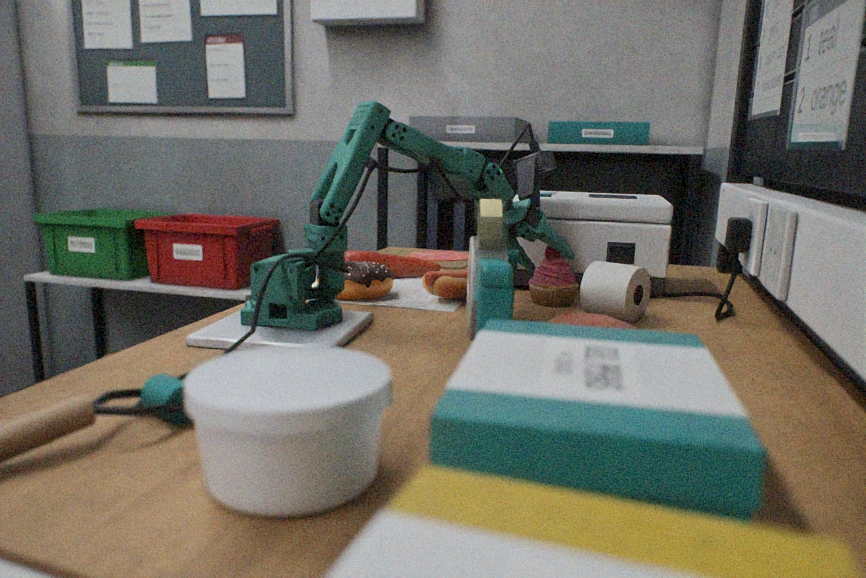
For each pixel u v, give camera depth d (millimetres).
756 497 300
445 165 800
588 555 215
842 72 625
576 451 314
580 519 236
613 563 210
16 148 2693
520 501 247
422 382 595
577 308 892
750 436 309
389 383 399
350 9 2182
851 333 465
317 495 371
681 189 2097
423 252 1301
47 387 562
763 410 549
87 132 2673
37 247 2828
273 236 2541
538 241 982
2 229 2661
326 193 782
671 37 2049
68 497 389
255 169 2507
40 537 350
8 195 2675
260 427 349
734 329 803
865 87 563
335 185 737
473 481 261
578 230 966
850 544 361
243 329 711
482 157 820
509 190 845
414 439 478
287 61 2372
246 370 400
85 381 578
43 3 2612
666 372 396
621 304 798
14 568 315
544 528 230
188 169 2583
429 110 2291
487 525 231
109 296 2799
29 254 2792
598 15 2092
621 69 2104
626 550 218
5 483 404
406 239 2402
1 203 2648
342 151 761
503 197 843
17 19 2658
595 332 483
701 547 221
